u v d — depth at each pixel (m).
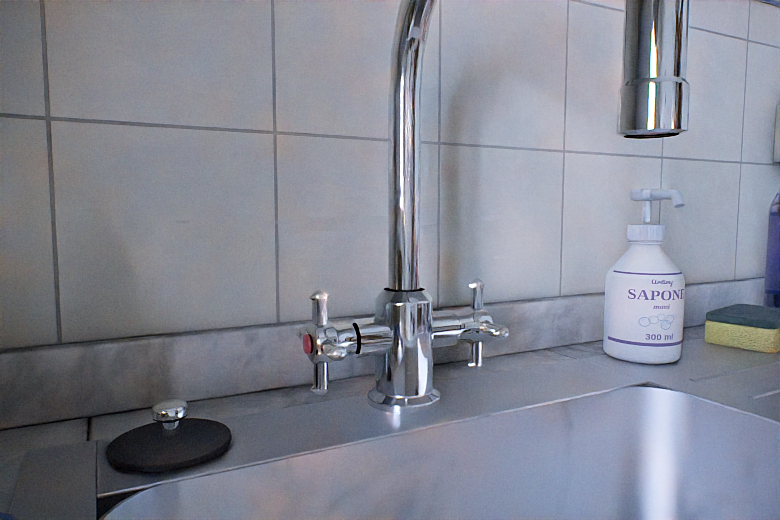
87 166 0.378
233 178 0.423
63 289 0.378
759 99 0.719
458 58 0.506
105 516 0.258
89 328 0.387
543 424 0.408
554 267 0.580
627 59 0.215
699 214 0.682
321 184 0.456
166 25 0.394
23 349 0.367
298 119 0.443
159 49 0.393
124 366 0.389
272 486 0.316
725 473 0.402
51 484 0.285
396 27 0.375
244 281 0.433
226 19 0.412
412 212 0.389
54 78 0.366
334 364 0.462
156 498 0.285
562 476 0.417
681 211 0.666
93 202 0.382
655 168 0.639
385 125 0.478
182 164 0.406
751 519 0.385
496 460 0.389
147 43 0.389
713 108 0.678
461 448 0.375
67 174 0.373
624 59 0.217
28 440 0.345
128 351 0.389
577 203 0.588
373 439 0.344
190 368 0.409
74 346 0.376
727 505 0.400
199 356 0.411
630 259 0.516
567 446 0.419
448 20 0.498
